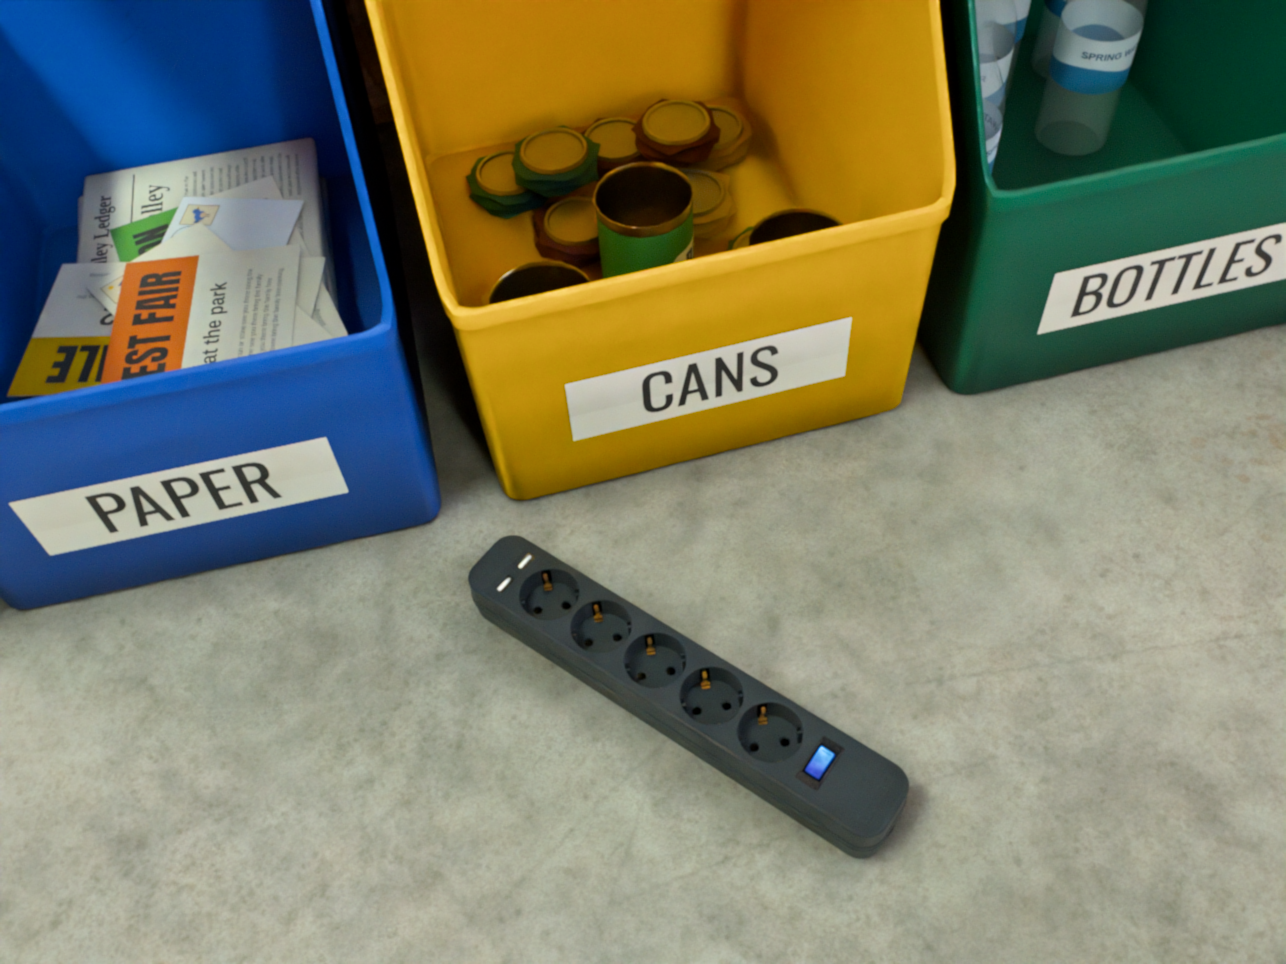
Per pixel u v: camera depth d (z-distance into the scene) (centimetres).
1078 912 70.4
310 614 84.9
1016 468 89.2
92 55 98.5
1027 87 114.7
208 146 107.2
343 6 95.4
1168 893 70.8
